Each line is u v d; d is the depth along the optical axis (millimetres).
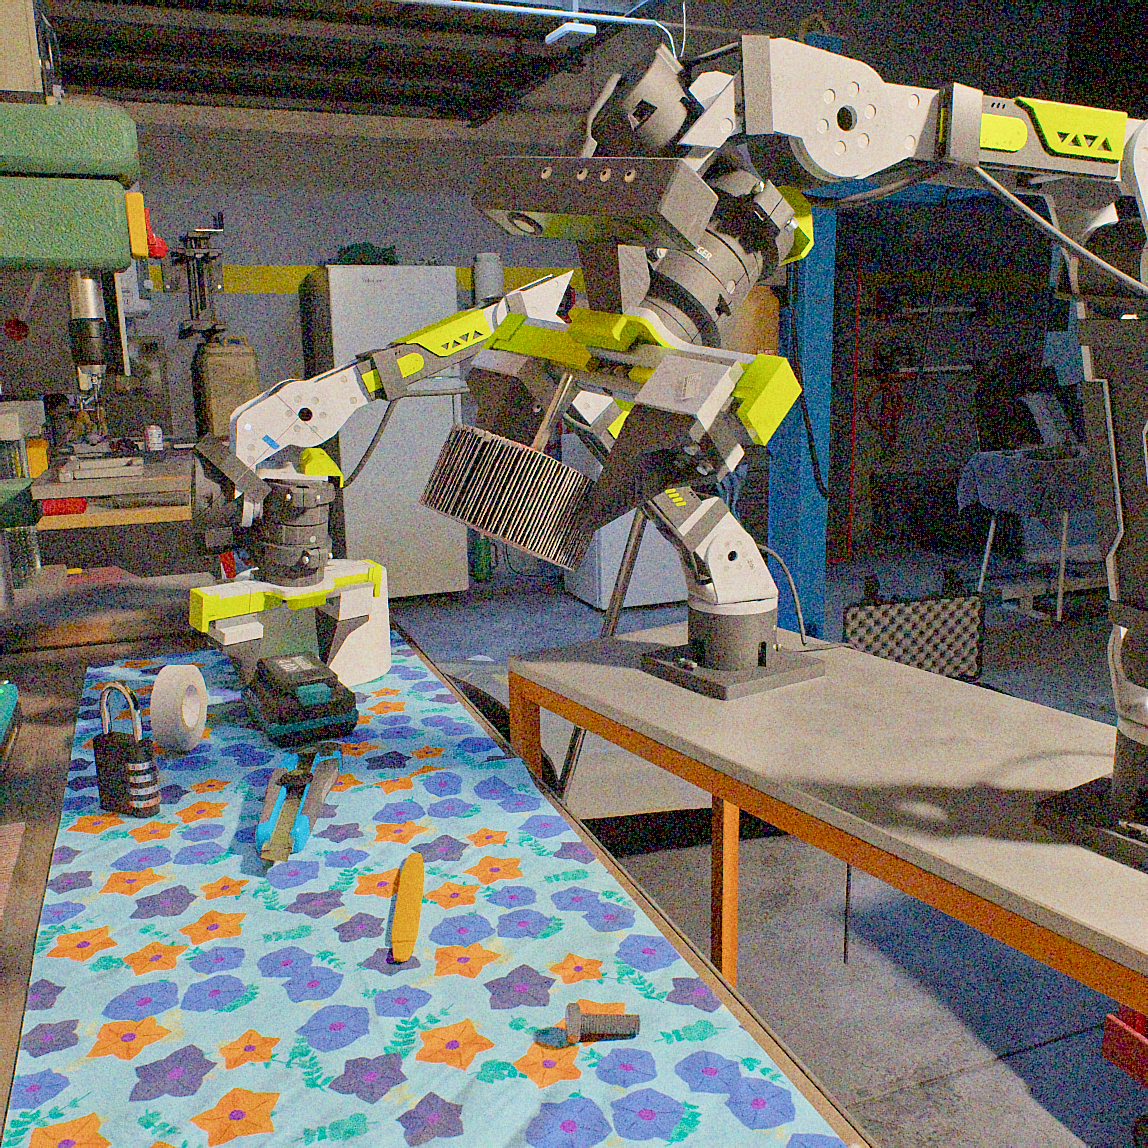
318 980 580
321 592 961
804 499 3827
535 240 5640
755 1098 484
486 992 566
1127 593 721
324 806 799
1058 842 752
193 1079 503
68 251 1208
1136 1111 1738
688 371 471
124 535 2308
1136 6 11316
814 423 3788
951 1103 1764
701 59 556
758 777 883
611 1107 480
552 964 591
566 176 471
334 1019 546
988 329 6820
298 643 1049
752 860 2597
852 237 6331
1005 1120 1723
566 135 5593
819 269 3678
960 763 893
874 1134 1698
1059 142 569
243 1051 523
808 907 2378
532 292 959
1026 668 4044
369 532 4978
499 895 666
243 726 972
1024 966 2141
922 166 558
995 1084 1806
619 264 488
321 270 4852
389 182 5315
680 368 475
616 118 490
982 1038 1925
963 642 3407
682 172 431
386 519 4995
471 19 3995
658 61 496
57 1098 492
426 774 830
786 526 3898
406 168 5332
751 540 1091
